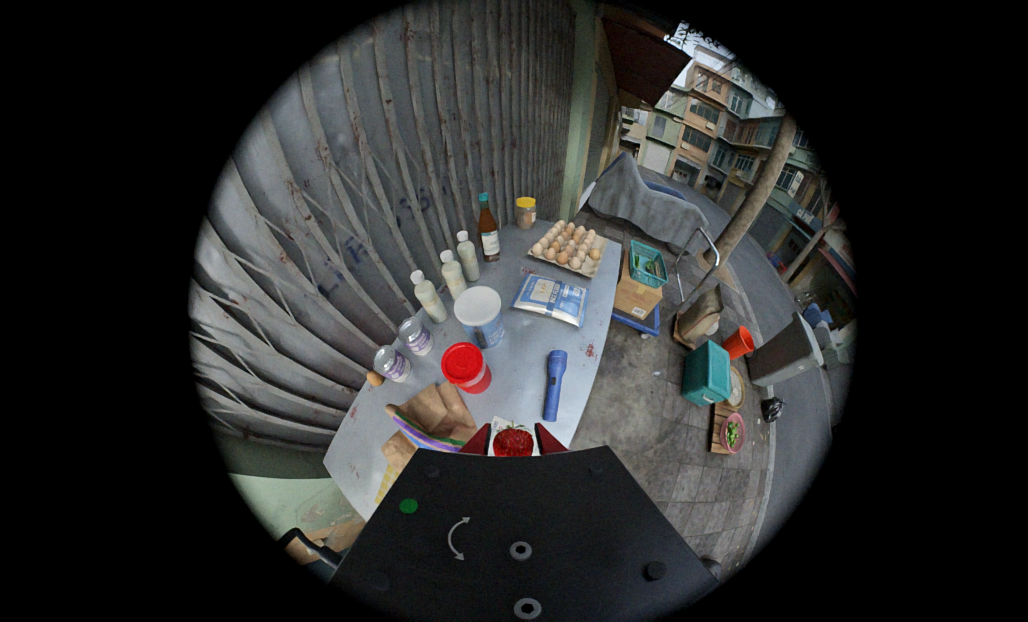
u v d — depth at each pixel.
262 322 0.141
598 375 1.163
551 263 0.655
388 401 0.365
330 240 0.282
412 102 0.239
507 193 0.939
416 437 0.260
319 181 0.179
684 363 1.160
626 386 1.102
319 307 0.307
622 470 0.053
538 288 0.528
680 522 0.421
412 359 0.438
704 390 0.797
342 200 0.253
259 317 0.131
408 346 0.396
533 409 0.377
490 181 0.785
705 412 0.890
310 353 0.295
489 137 0.597
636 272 1.079
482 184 0.747
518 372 0.428
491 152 0.641
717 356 0.857
